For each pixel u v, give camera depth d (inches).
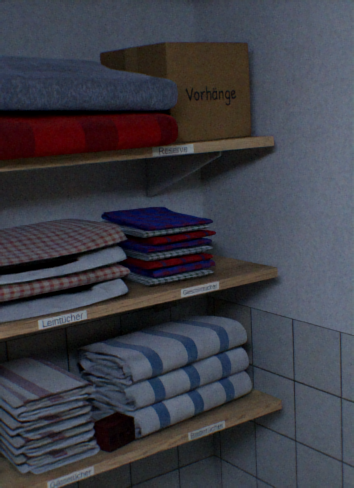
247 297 76.37
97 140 53.49
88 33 70.31
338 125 63.47
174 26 75.61
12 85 49.65
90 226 61.98
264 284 73.99
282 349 73.23
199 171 79.42
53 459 59.69
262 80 70.07
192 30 76.90
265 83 69.81
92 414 69.43
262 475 78.57
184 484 83.11
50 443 60.04
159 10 74.41
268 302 73.89
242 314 77.41
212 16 74.46
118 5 71.76
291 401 73.26
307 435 72.12
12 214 68.07
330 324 67.56
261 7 68.79
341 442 68.58
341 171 63.94
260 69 70.07
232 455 82.30
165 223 64.47
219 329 69.54
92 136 53.24
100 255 59.77
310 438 71.84
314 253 67.89
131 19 72.74
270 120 69.98
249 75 71.39
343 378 67.23
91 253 60.10
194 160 68.78
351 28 60.89
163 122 56.99
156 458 80.49
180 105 62.78
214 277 66.33
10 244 58.22
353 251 64.15
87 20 70.11
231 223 76.72
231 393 70.32
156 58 62.57
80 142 52.76
